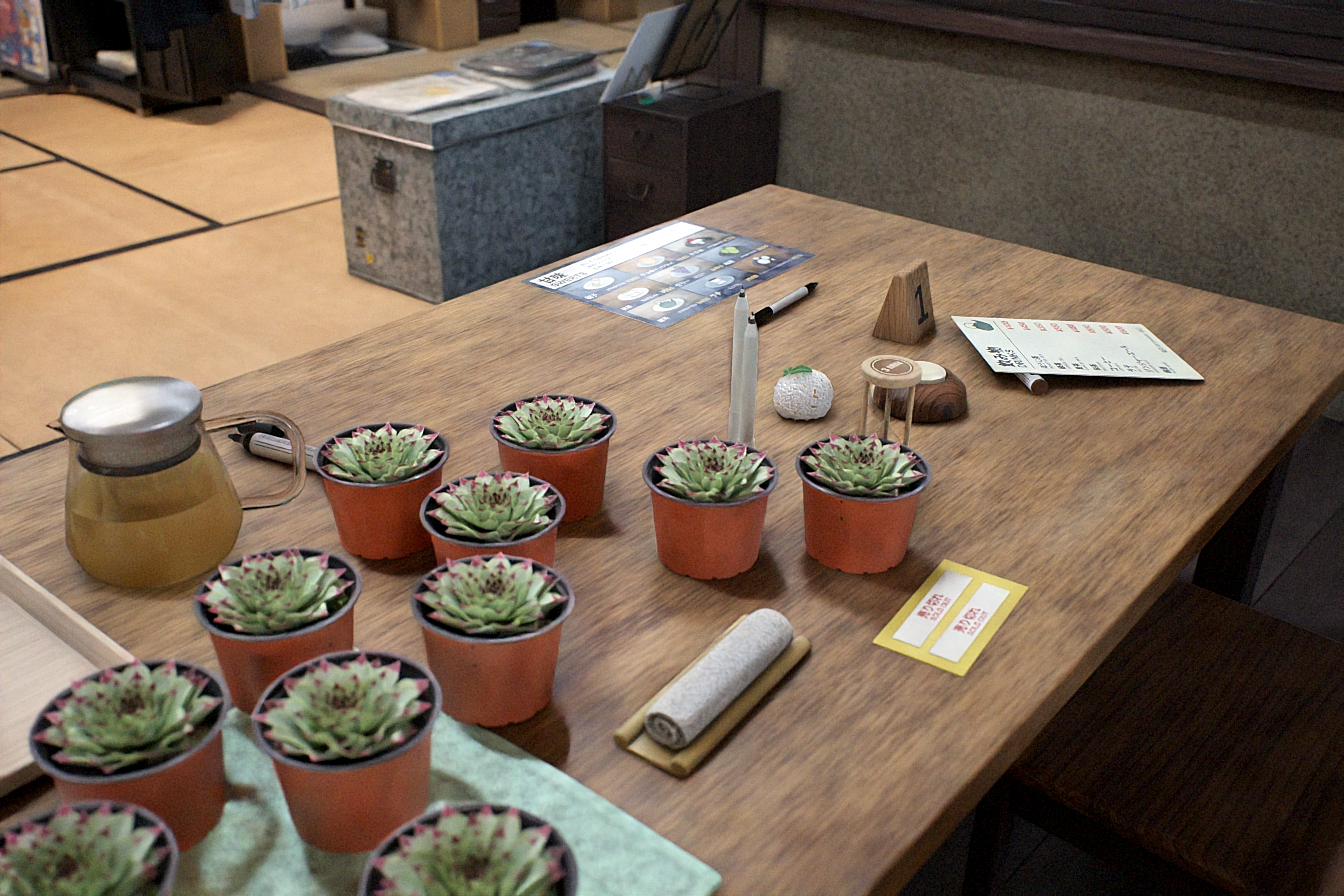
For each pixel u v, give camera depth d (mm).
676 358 1280
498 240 3174
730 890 678
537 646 766
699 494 905
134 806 617
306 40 5977
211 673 713
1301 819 1098
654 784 747
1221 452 1121
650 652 858
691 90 3255
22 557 947
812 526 947
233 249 3449
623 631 878
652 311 1386
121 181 3975
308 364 1254
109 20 5008
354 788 662
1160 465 1098
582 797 731
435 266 3064
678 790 743
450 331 1331
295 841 698
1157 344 1319
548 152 3218
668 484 912
